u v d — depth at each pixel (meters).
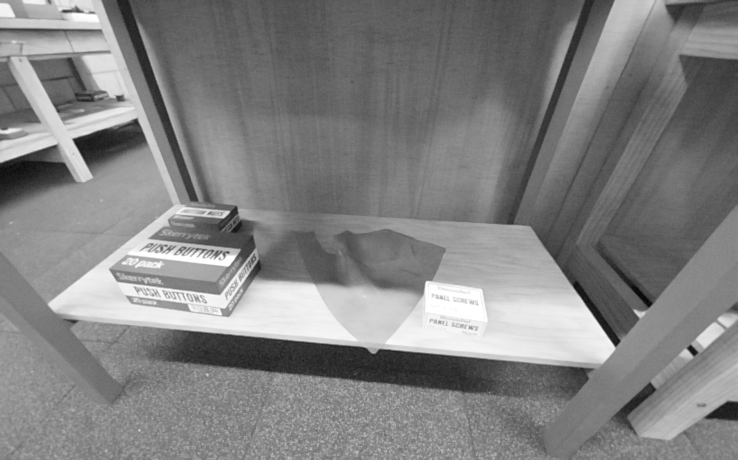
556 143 0.736
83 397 0.721
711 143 0.770
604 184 0.818
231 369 0.785
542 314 0.595
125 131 2.603
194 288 0.541
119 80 2.668
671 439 0.662
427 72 0.742
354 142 0.862
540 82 0.730
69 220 1.385
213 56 0.769
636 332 0.436
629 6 0.634
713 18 0.569
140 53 0.726
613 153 0.792
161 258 0.573
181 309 0.585
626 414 0.704
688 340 0.392
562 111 0.694
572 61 0.637
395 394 0.736
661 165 0.814
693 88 0.706
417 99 0.780
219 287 0.536
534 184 0.802
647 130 0.724
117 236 1.283
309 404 0.714
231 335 0.873
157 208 1.488
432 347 0.529
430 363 0.807
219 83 0.805
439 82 0.752
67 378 0.759
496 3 0.653
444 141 0.835
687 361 0.596
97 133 2.497
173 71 0.799
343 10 0.687
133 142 2.352
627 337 0.451
